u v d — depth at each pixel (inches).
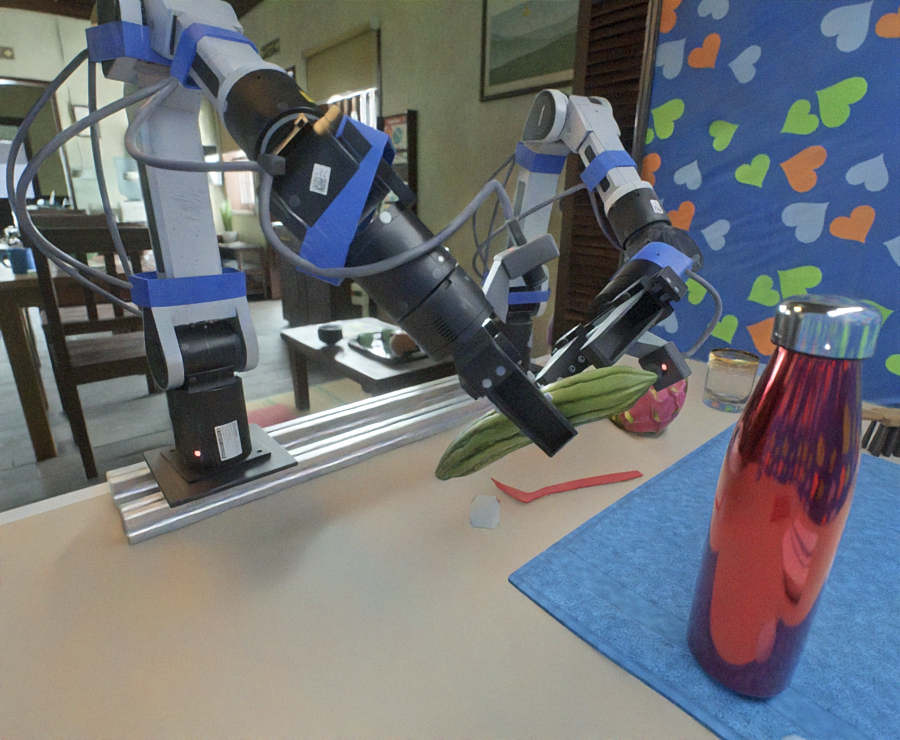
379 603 15.61
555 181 28.07
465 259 112.97
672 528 19.50
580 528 19.36
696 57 37.37
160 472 19.92
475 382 10.39
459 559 17.70
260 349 139.16
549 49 85.65
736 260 38.14
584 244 68.14
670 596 16.03
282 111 11.42
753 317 38.03
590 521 19.81
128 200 197.02
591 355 14.76
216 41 13.13
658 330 44.09
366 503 20.82
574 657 13.92
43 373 115.56
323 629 14.57
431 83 110.18
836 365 10.11
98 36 14.76
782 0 32.73
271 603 15.45
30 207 253.17
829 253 33.63
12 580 15.89
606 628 14.73
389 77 120.95
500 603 15.77
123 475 20.04
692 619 13.49
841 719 12.14
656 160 41.22
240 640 14.09
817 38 31.78
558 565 17.32
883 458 25.93
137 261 69.60
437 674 13.29
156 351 18.09
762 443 10.98
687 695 12.72
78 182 193.69
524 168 27.66
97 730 11.48
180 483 19.21
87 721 11.67
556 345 19.19
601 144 22.50
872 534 19.40
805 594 11.25
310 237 11.31
